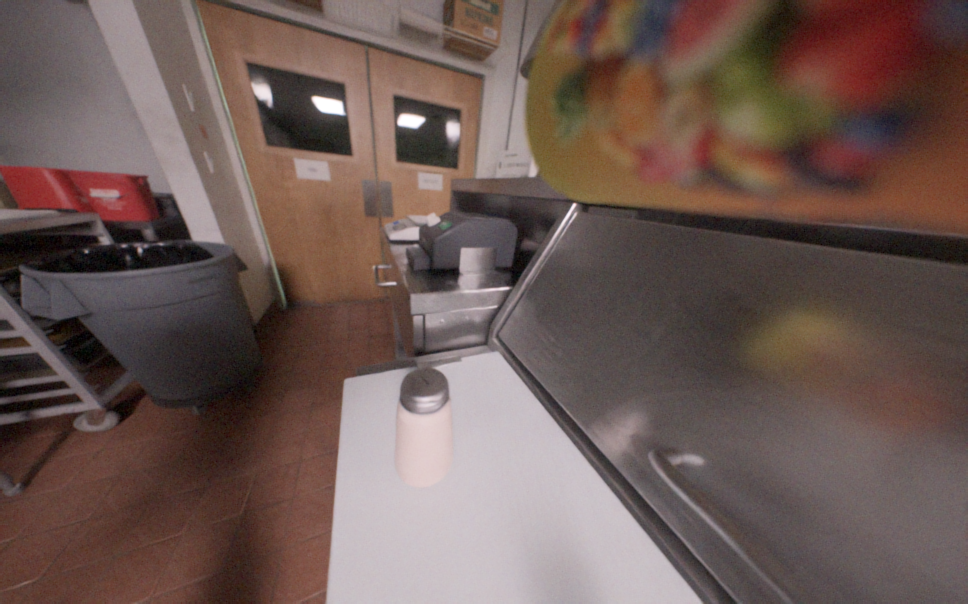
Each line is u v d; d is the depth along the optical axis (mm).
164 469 1018
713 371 200
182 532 848
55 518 854
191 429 1182
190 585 743
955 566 115
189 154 1303
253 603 721
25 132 1492
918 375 135
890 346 144
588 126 64
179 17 1337
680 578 178
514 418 293
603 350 277
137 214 1315
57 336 1019
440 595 161
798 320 173
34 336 896
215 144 1548
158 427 1177
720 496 178
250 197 1850
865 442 141
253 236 1933
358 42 1721
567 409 290
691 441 198
